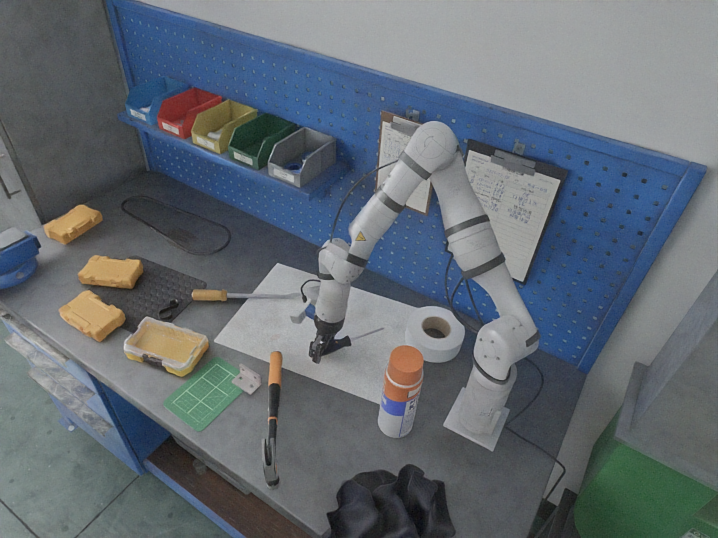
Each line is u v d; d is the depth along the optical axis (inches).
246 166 53.76
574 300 49.03
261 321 55.63
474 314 57.39
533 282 50.51
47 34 59.94
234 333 54.17
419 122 46.47
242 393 48.85
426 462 44.57
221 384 49.34
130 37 63.67
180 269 61.37
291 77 53.04
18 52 58.09
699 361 33.05
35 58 59.87
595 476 44.66
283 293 59.03
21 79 59.49
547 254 47.86
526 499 42.58
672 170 37.66
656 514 43.03
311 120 54.79
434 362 52.84
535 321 53.10
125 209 69.77
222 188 70.65
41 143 64.43
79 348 51.82
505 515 41.50
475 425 45.80
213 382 49.46
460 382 51.13
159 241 65.07
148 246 64.23
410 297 59.83
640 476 41.62
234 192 69.63
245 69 55.98
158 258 62.64
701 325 33.50
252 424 46.45
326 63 49.29
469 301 56.71
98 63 66.61
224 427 46.08
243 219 69.47
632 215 41.44
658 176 38.72
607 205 42.12
